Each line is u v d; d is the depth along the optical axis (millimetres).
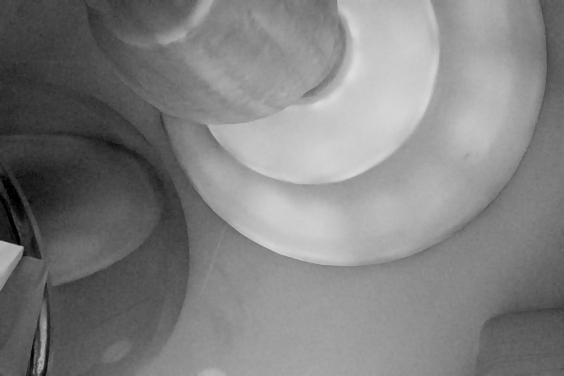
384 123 208
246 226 264
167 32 108
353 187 229
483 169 251
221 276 275
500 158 252
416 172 238
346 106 205
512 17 245
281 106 140
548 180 259
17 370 84
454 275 266
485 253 264
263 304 274
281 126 208
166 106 129
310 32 128
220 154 249
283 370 276
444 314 268
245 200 258
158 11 108
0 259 82
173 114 134
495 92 243
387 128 209
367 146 210
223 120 134
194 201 272
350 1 201
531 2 248
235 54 118
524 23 246
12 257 83
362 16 202
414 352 271
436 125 226
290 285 272
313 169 213
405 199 247
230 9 112
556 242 261
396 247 260
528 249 262
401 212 251
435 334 269
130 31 108
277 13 120
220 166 254
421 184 244
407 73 206
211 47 114
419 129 216
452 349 269
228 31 114
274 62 124
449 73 220
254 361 277
